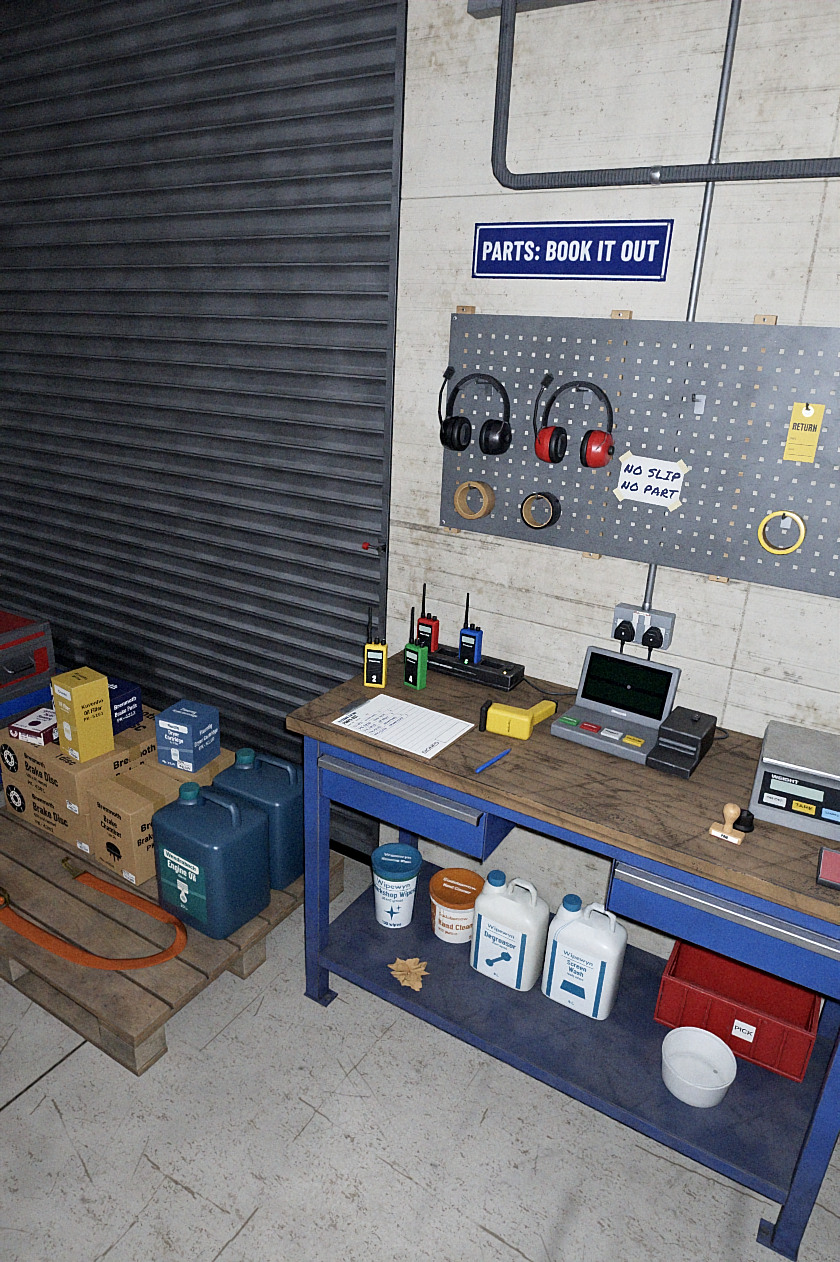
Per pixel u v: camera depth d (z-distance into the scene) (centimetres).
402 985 212.2
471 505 215.8
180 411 280.5
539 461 202.0
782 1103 182.7
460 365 206.0
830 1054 196.1
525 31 179.4
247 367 258.2
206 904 226.0
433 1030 220.5
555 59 177.8
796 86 156.1
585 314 190.3
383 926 233.2
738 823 158.1
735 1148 171.8
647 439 186.4
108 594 332.6
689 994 196.4
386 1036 217.9
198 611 305.6
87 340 296.3
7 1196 172.2
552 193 186.4
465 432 206.5
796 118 157.6
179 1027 217.4
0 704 288.3
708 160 165.8
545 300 194.4
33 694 298.9
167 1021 219.1
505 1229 170.9
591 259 185.5
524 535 210.0
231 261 250.4
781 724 182.5
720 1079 188.1
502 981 213.7
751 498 178.0
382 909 231.0
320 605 271.7
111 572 326.1
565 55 176.5
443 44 189.8
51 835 272.6
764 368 169.2
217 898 224.1
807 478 170.8
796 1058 186.3
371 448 243.3
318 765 196.6
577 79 176.7
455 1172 182.5
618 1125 195.4
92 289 285.6
